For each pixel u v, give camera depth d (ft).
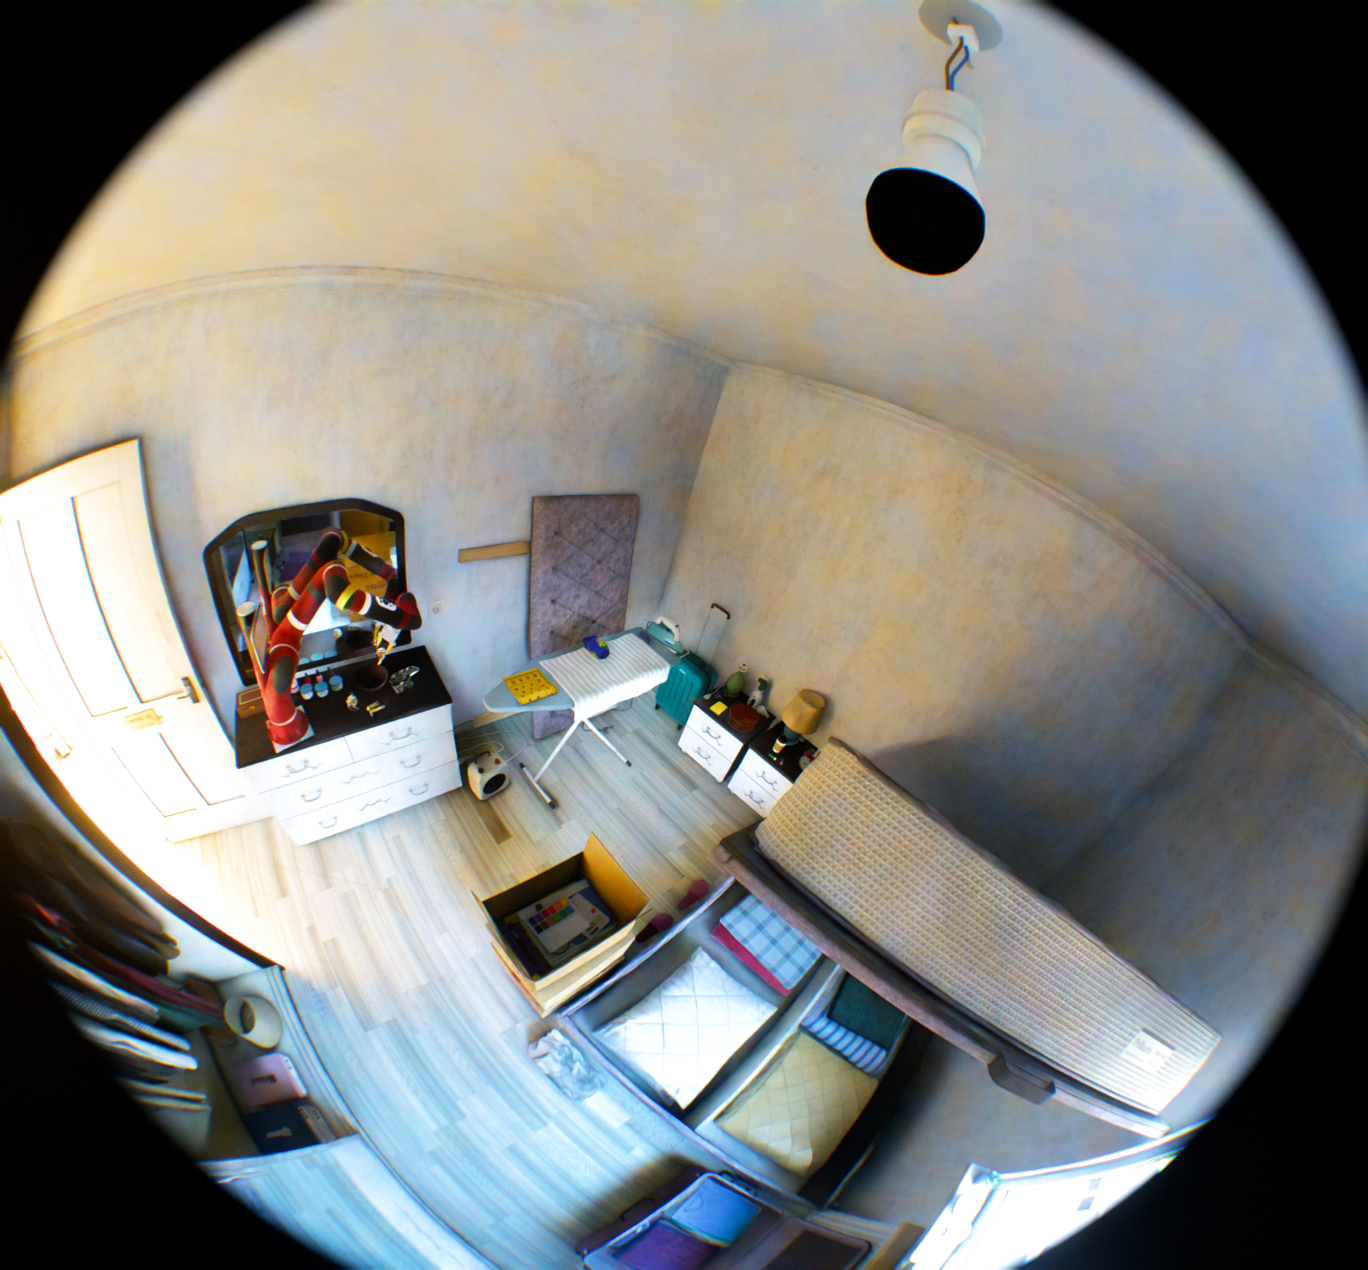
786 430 7.410
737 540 8.822
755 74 0.406
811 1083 3.155
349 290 2.716
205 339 1.644
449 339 4.086
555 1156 2.032
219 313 1.606
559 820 7.172
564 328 5.110
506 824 6.722
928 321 1.931
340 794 4.735
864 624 7.246
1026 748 5.349
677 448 8.280
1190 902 1.355
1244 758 1.510
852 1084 3.100
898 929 1.553
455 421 4.876
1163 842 2.506
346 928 3.873
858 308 2.283
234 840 3.779
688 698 9.639
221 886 2.993
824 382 6.294
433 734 5.720
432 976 3.919
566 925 3.456
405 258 2.482
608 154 0.996
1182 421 0.822
